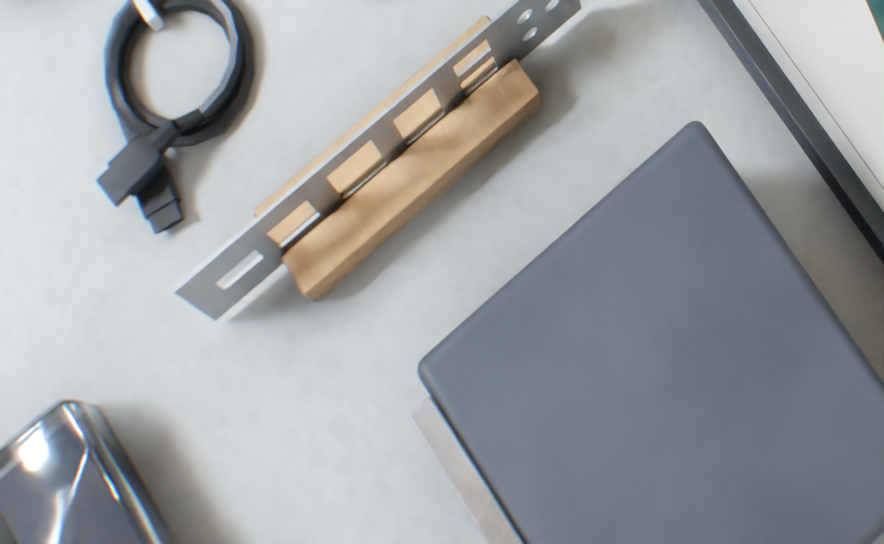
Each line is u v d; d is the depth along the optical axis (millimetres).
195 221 561
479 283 557
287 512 538
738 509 467
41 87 572
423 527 538
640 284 482
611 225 486
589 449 470
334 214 545
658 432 472
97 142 568
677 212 487
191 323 553
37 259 558
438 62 558
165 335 552
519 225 562
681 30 579
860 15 525
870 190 551
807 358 477
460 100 558
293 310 554
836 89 545
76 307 554
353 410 546
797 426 472
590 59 576
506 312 480
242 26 573
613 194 489
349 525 538
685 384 475
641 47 577
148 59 575
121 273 557
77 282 556
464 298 556
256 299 555
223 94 563
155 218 555
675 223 486
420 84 523
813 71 550
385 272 558
